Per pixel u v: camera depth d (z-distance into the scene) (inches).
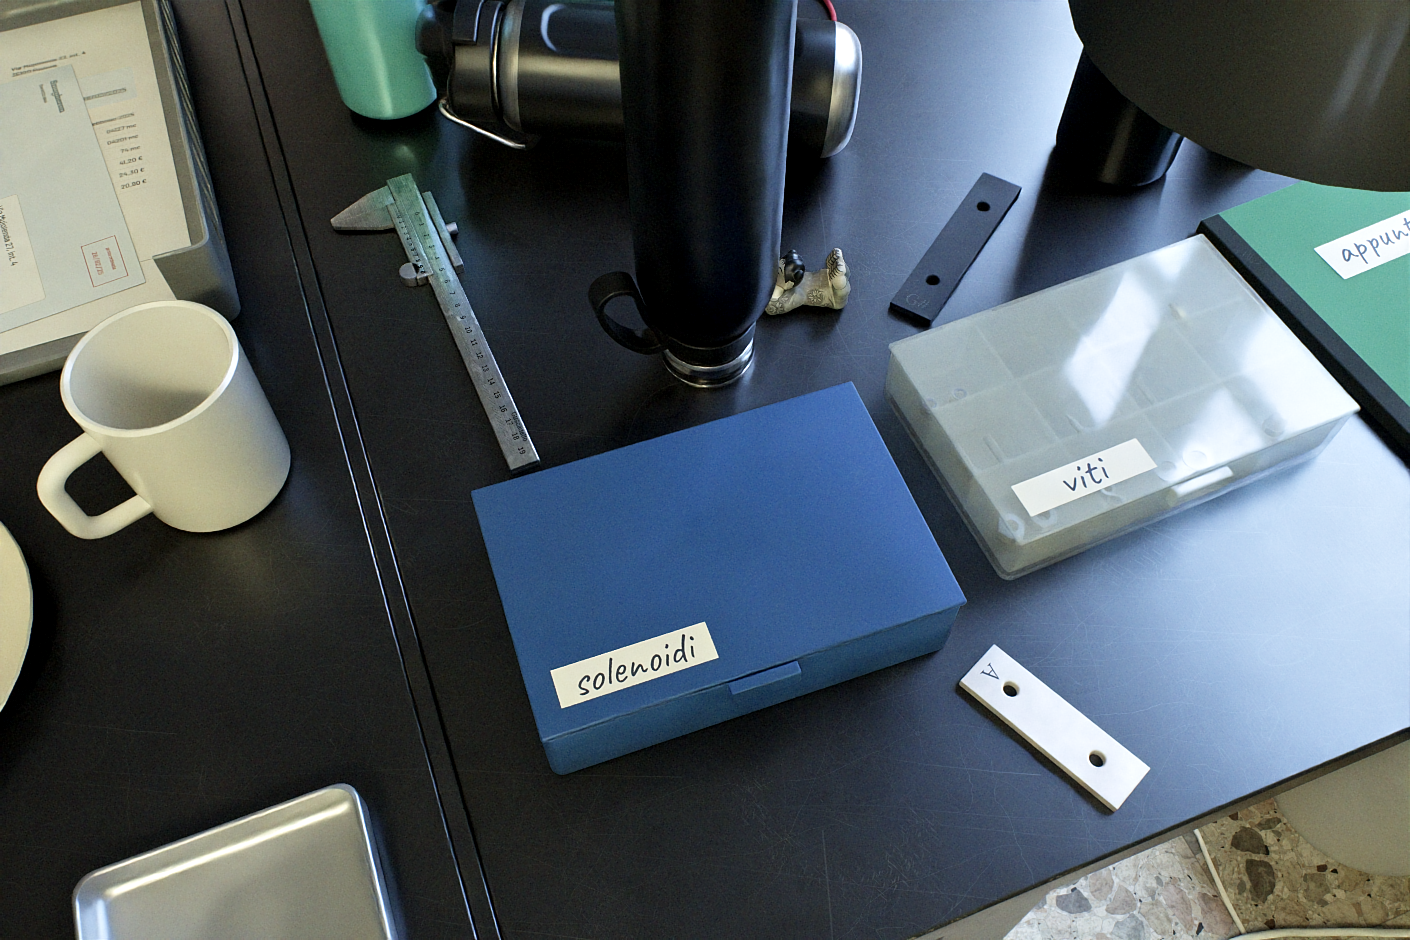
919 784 20.76
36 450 24.87
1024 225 28.00
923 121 30.01
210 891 19.82
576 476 22.00
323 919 19.55
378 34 27.75
